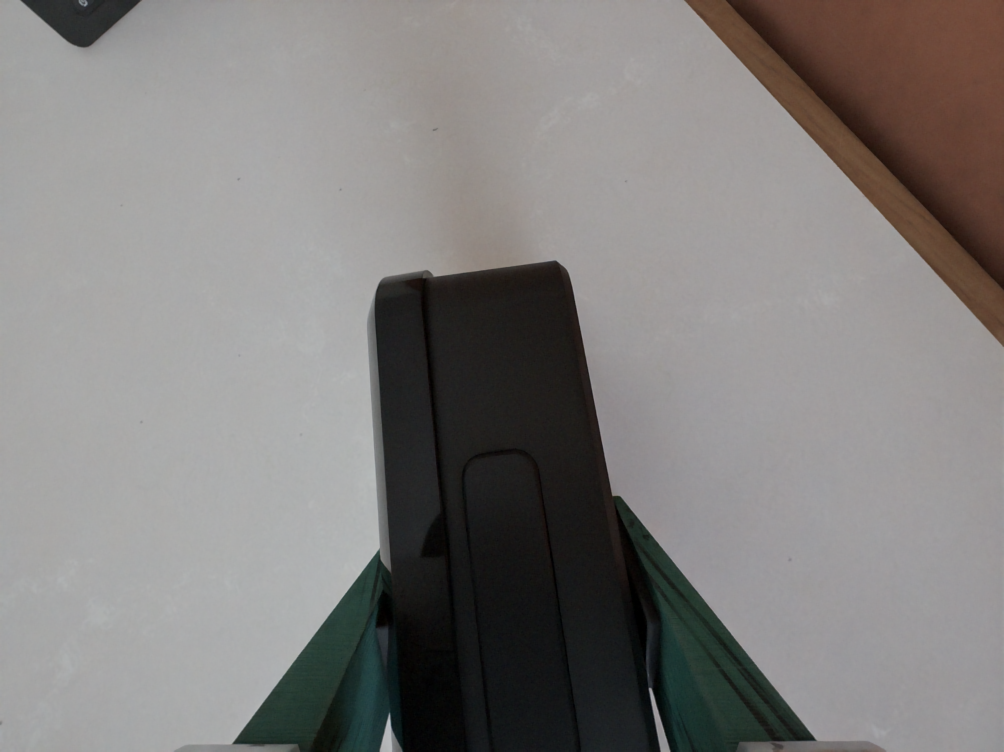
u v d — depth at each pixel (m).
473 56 0.179
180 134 0.184
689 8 0.175
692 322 0.144
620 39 0.174
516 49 0.178
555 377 0.066
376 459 0.067
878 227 0.146
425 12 0.187
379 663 0.061
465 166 0.166
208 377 0.155
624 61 0.171
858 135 0.171
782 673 0.118
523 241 0.157
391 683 0.059
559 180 0.161
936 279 0.140
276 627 0.133
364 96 0.179
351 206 0.167
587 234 0.155
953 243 0.143
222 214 0.172
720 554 0.126
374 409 0.068
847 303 0.140
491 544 0.059
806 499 0.128
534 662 0.056
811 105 0.160
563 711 0.054
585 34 0.176
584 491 0.061
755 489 0.130
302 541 0.138
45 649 0.138
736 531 0.127
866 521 0.125
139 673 0.133
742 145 0.158
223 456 0.148
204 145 0.181
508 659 0.056
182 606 0.137
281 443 0.147
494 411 0.065
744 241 0.149
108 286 0.169
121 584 0.140
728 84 0.164
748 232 0.149
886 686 0.115
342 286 0.159
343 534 0.138
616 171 0.160
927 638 0.117
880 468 0.128
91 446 0.153
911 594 0.120
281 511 0.141
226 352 0.157
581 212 0.157
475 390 0.066
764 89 0.162
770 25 0.181
